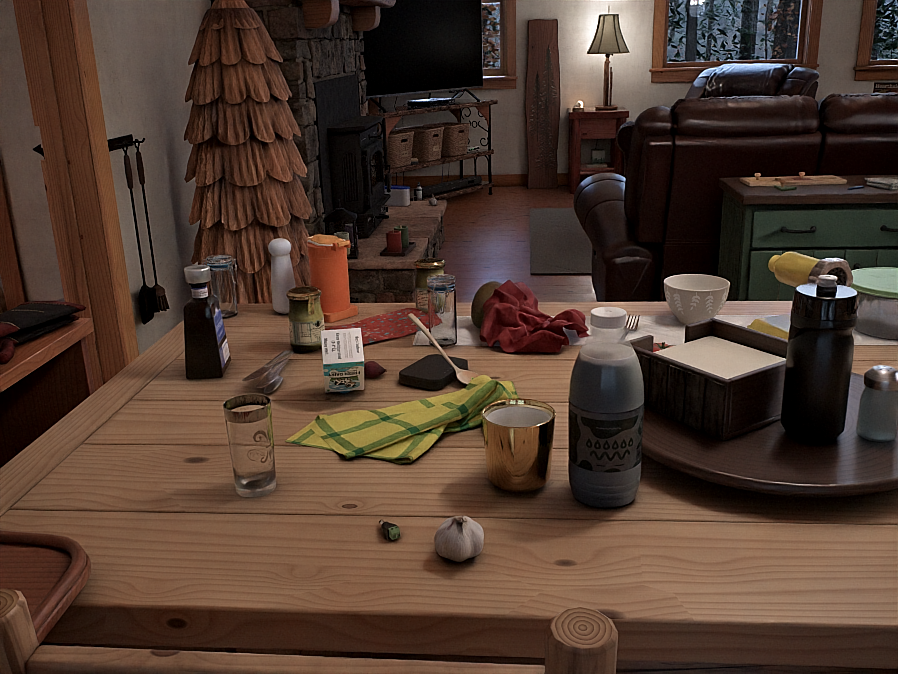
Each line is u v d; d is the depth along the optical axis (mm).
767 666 1391
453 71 7254
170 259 3564
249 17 3256
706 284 1675
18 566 879
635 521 980
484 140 8020
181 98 3680
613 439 975
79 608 866
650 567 894
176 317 3624
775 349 1204
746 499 1019
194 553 945
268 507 1035
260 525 996
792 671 1387
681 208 3588
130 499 1064
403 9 6678
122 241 3144
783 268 1522
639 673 1406
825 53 7545
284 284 1754
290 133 3372
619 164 7481
